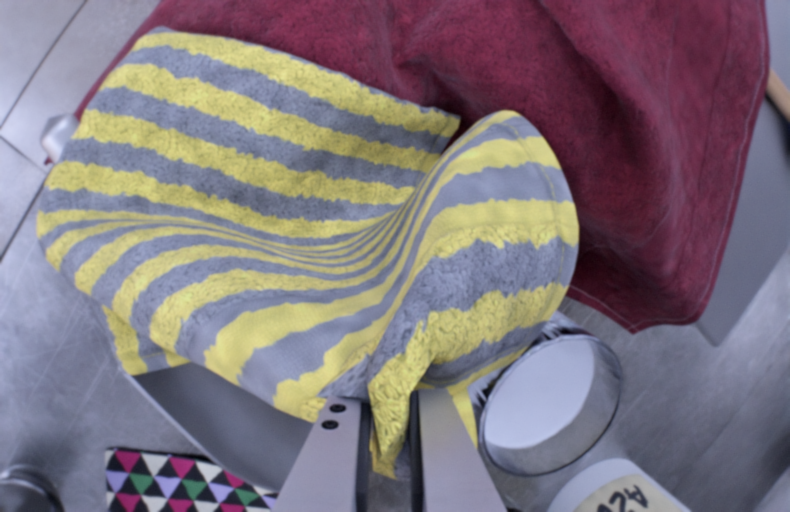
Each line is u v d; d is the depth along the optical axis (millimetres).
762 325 548
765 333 554
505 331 164
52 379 359
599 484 503
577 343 309
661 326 498
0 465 364
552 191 182
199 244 204
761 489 505
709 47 323
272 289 175
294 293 174
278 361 151
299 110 271
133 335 294
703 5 309
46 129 261
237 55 262
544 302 178
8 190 1069
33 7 970
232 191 281
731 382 559
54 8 986
